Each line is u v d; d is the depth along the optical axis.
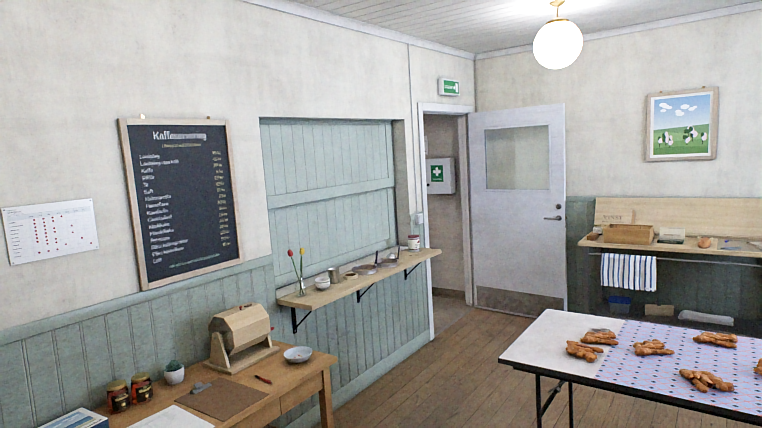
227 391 2.094
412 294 4.072
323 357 2.373
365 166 3.713
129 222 2.132
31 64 1.832
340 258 3.527
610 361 2.155
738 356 2.146
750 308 3.925
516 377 3.580
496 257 4.860
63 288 1.934
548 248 4.510
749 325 3.797
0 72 1.759
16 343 1.815
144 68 2.171
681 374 1.976
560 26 3.099
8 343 1.794
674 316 4.048
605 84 4.277
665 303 4.258
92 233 2.007
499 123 4.637
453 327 4.607
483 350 4.067
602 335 2.361
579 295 4.664
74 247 1.955
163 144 2.236
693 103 3.930
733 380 1.949
